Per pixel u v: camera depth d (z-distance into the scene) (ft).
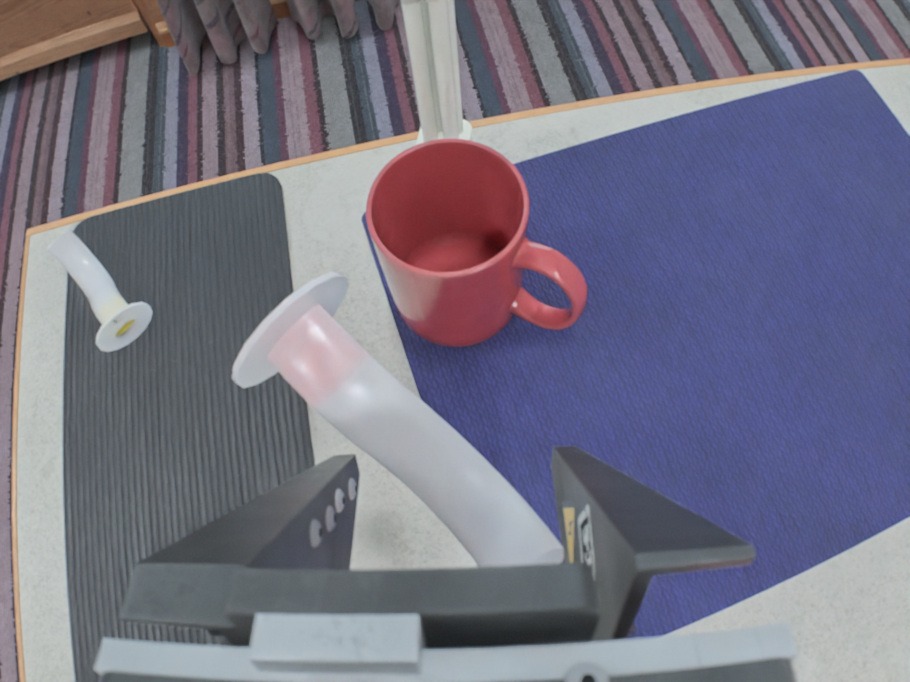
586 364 1.238
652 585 1.080
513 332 1.272
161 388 1.276
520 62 4.659
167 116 4.727
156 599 0.293
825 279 1.267
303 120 4.594
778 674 0.248
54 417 1.283
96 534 1.172
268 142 4.543
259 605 0.275
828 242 1.297
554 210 1.367
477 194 1.196
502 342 1.266
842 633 1.024
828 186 1.348
